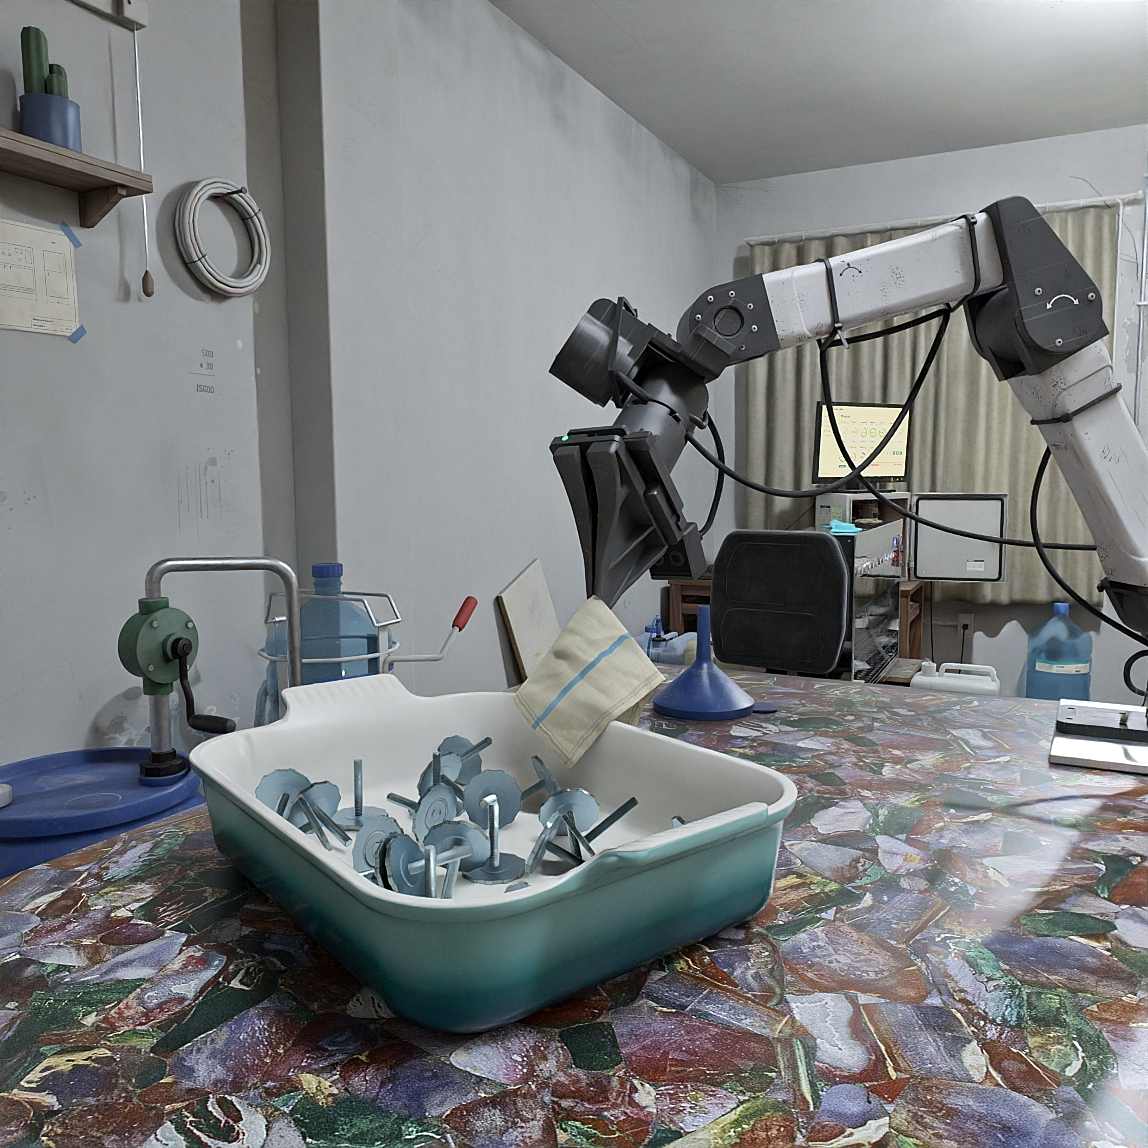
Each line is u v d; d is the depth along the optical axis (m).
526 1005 0.402
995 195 4.520
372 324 2.427
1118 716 0.842
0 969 0.466
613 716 0.644
